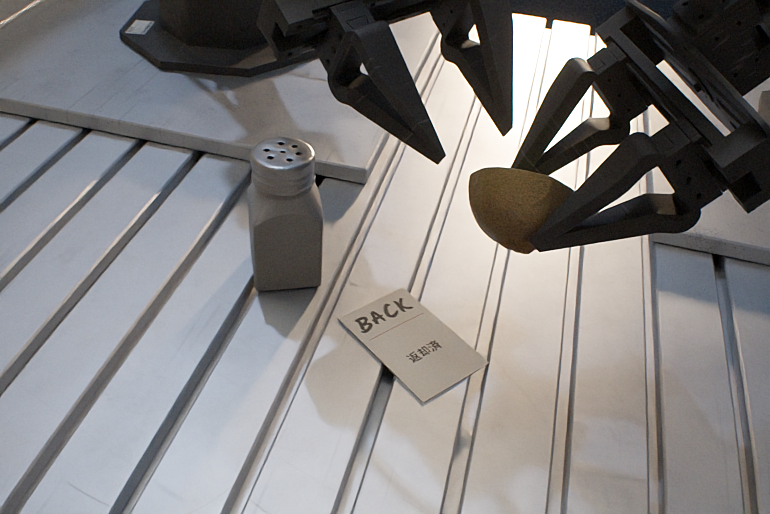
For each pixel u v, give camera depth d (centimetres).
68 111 64.2
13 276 51.1
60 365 44.1
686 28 34.5
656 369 47.7
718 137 31.9
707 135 32.3
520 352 47.2
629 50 39.2
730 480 40.5
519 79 77.7
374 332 47.7
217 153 62.7
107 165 60.7
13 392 42.3
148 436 40.6
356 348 46.6
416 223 57.2
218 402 42.7
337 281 53.2
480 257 54.4
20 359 44.9
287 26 37.4
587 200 35.3
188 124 63.6
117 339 46.0
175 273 51.5
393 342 47.1
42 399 42.1
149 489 38.1
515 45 84.3
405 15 43.1
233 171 61.2
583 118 74.4
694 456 41.7
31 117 66.1
